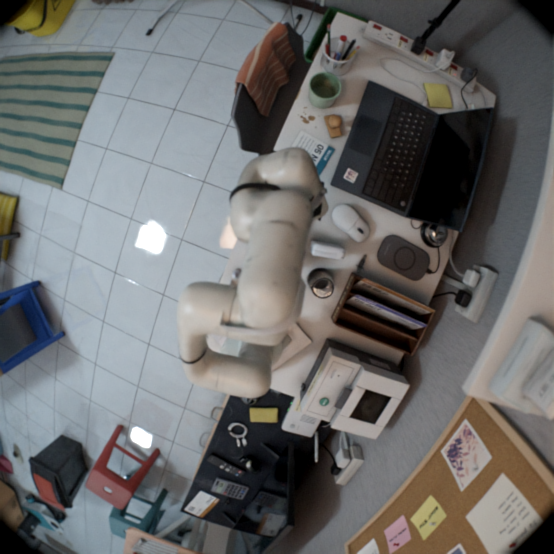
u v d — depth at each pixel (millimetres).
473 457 462
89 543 2256
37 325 1604
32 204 1632
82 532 2212
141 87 1502
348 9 1268
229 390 632
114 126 1544
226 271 889
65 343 1774
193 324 499
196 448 1854
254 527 961
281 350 830
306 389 873
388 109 780
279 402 1168
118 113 1530
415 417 753
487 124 585
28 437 1973
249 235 502
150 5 1396
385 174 815
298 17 1380
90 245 1660
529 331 310
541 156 553
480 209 813
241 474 1222
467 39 1042
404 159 803
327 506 929
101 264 1676
